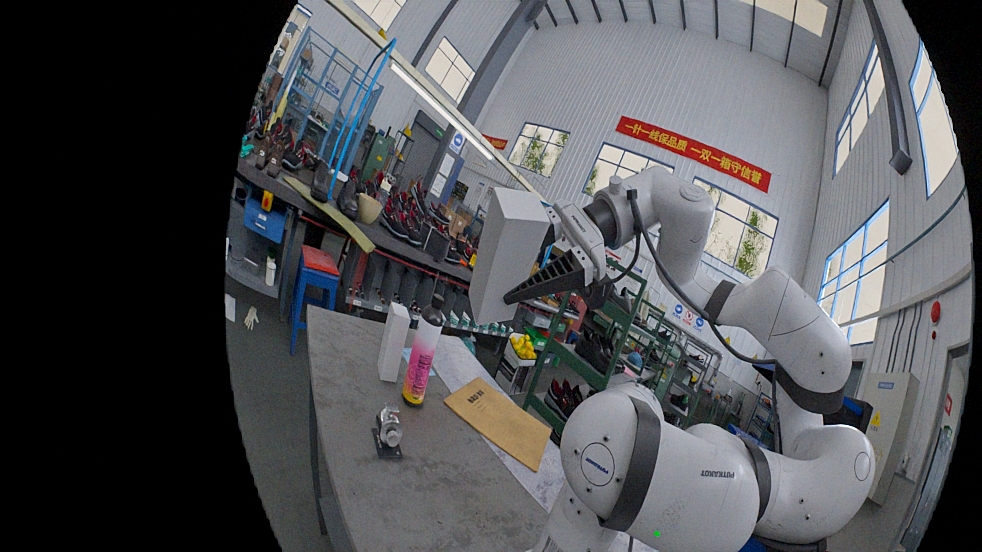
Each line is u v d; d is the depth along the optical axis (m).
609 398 0.228
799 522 0.183
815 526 0.170
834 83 4.704
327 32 3.213
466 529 0.320
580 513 0.267
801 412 0.309
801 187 5.562
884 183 2.035
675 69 7.513
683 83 7.321
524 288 0.302
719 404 5.630
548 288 0.313
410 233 1.532
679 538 0.172
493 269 0.263
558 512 0.288
